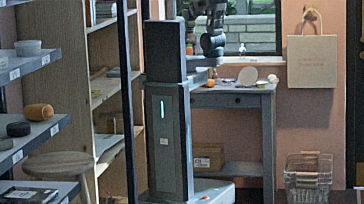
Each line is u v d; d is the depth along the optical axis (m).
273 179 4.946
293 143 5.165
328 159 5.068
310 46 4.917
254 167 5.076
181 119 4.183
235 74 5.134
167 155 4.261
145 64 4.355
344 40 4.946
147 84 4.218
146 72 4.239
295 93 5.086
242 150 5.245
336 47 4.888
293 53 4.948
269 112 4.797
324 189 5.196
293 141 5.162
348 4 4.919
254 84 4.854
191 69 4.361
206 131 5.264
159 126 4.243
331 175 4.742
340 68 4.992
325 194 4.894
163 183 4.313
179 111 4.170
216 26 4.292
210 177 5.334
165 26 4.110
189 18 4.457
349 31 4.957
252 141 5.217
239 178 5.295
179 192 4.282
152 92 4.218
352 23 4.942
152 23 4.141
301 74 4.969
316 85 4.966
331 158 5.139
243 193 5.190
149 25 4.152
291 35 4.930
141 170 4.803
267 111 4.798
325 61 4.920
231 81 4.982
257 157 5.236
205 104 4.883
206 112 5.233
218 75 5.158
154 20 4.172
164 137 4.244
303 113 5.106
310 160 5.169
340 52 4.968
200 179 4.716
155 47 4.165
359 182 5.171
